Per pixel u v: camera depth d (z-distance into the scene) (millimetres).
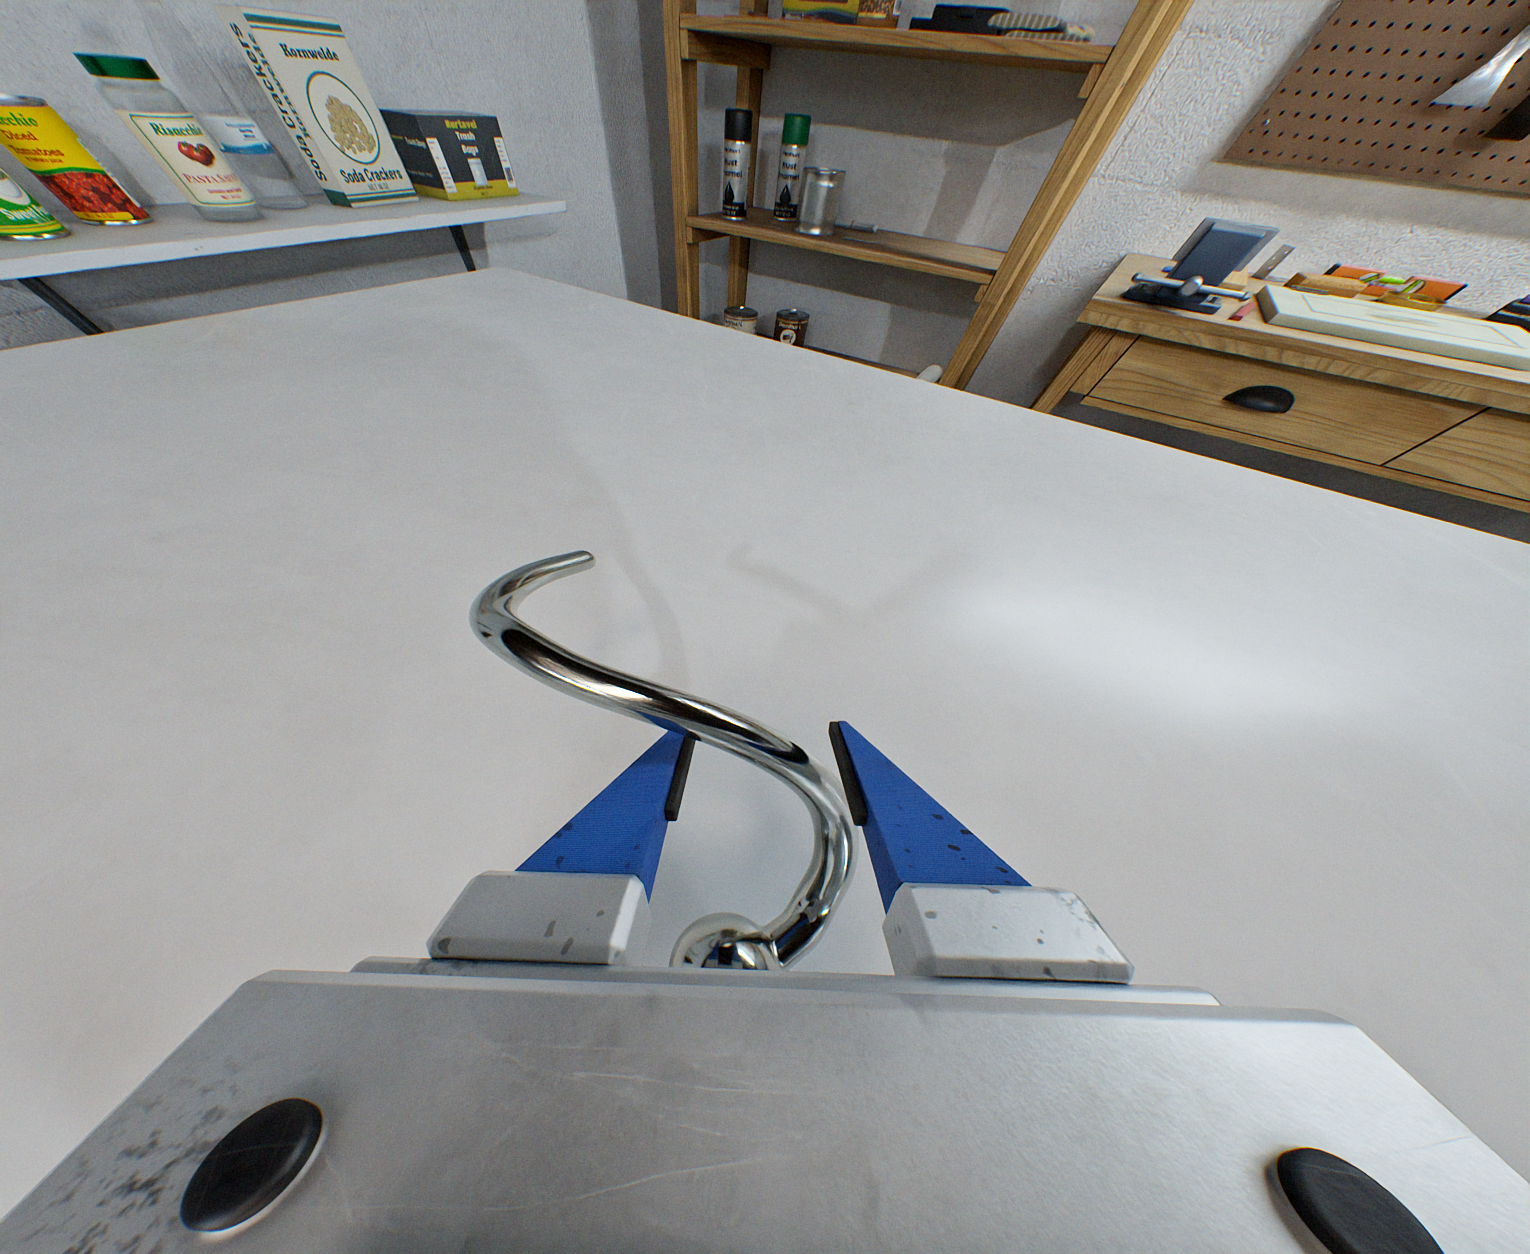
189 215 614
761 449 343
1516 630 270
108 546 236
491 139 776
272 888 147
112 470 275
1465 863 179
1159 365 793
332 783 169
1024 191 1014
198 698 186
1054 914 52
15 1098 115
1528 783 204
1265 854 176
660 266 1395
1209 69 796
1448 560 312
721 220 1109
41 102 484
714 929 99
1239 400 771
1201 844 176
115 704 182
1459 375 632
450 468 300
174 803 161
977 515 307
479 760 178
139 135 526
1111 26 804
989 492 326
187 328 408
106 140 583
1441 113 727
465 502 278
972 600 254
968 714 207
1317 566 297
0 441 285
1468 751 213
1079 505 324
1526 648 261
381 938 141
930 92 957
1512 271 826
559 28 871
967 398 428
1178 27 771
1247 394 763
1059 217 987
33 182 562
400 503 274
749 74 1018
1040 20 679
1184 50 792
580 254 1171
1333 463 798
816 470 329
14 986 128
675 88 918
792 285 1393
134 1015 126
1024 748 198
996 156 990
